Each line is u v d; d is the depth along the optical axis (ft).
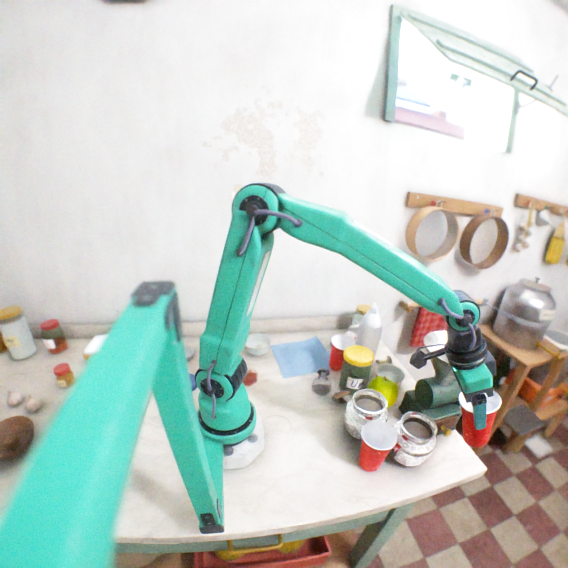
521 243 3.819
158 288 0.681
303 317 3.710
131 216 2.782
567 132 3.324
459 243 3.756
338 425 2.253
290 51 2.396
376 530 2.067
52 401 2.119
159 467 1.734
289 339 3.536
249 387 2.655
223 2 2.057
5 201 2.347
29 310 2.903
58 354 2.781
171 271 3.130
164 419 0.819
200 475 0.974
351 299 3.767
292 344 3.411
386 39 2.469
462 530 3.297
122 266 2.978
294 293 3.561
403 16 2.219
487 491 3.871
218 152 2.711
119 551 1.501
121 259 2.944
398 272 1.169
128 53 2.091
